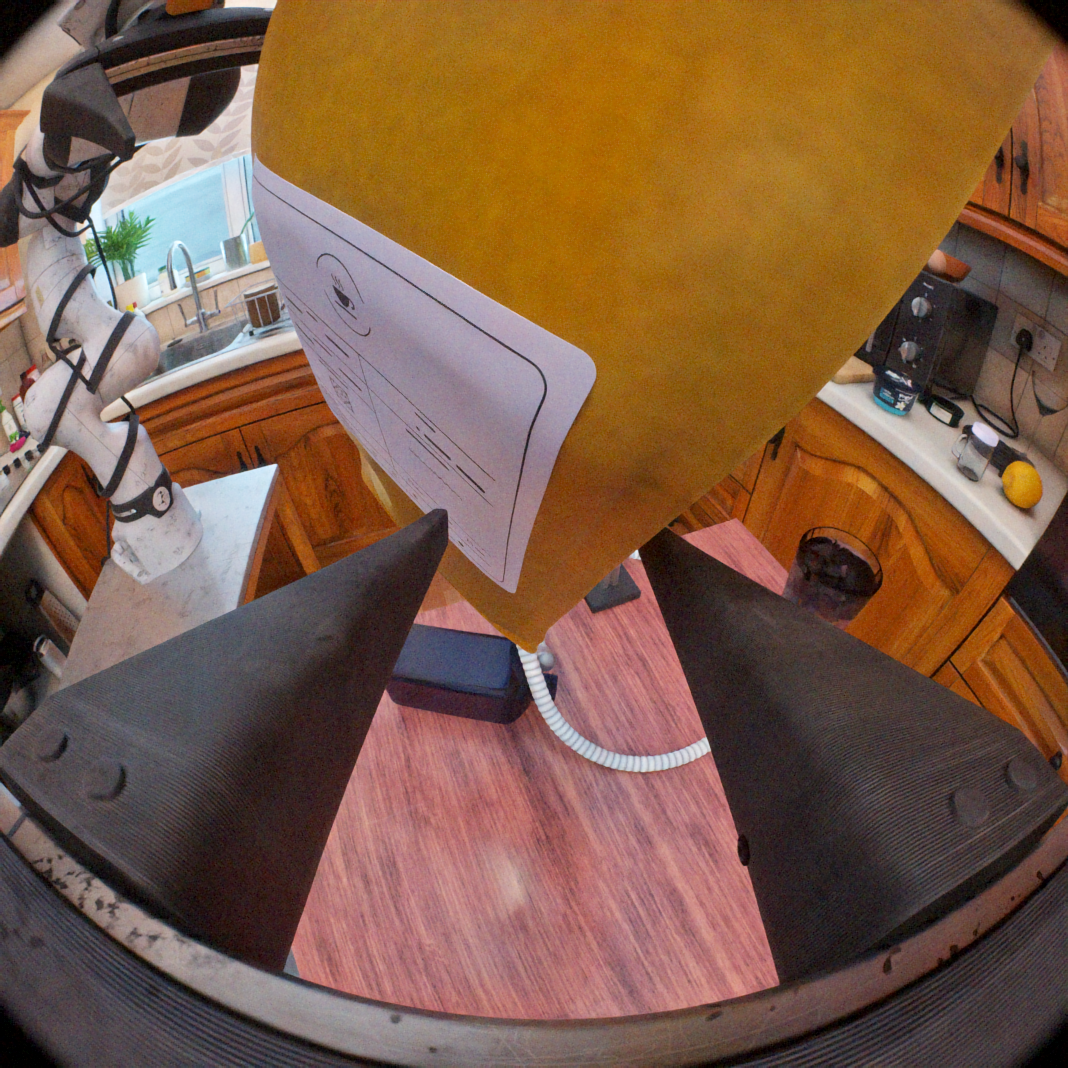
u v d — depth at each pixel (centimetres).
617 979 23.1
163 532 56.8
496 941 25.9
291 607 5.4
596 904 28.3
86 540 82.7
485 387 6.1
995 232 40.1
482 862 31.1
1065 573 32.6
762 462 98.8
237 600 55.3
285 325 107.4
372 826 32.9
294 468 120.4
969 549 50.8
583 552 9.8
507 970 24.0
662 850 31.4
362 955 23.8
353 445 123.5
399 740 39.3
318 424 115.1
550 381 5.4
